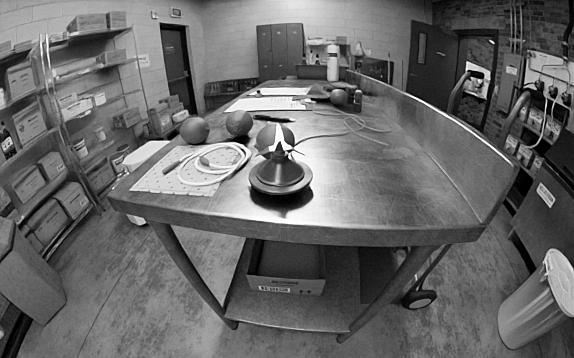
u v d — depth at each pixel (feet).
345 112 1.952
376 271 3.366
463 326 1.900
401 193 0.821
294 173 0.842
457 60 7.282
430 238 0.663
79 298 2.545
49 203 3.354
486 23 3.719
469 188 0.693
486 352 1.218
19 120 1.977
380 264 3.482
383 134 1.432
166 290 3.191
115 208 0.958
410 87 9.406
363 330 2.475
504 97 4.094
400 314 2.554
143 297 2.983
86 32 3.232
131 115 6.526
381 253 3.697
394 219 0.694
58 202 3.680
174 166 1.107
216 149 1.287
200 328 2.633
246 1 10.346
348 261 2.831
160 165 1.162
